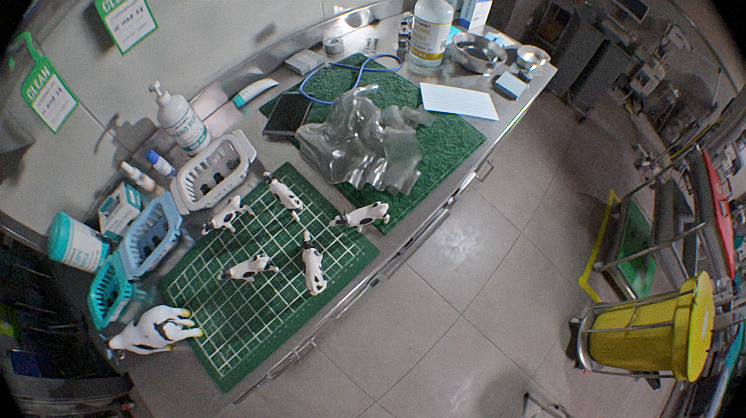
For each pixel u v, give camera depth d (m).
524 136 1.562
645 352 0.486
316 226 0.402
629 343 0.598
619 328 0.675
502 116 0.506
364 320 1.133
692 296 0.320
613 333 0.722
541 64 0.606
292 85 0.529
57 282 1.007
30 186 0.143
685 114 1.228
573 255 1.246
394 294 1.180
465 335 1.103
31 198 0.153
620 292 1.139
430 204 0.422
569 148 1.553
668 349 0.361
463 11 0.619
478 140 0.470
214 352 0.319
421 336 1.106
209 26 0.343
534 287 1.183
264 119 0.490
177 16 0.269
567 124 1.654
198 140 0.431
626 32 1.330
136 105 0.329
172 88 0.380
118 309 0.308
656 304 0.538
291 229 0.399
